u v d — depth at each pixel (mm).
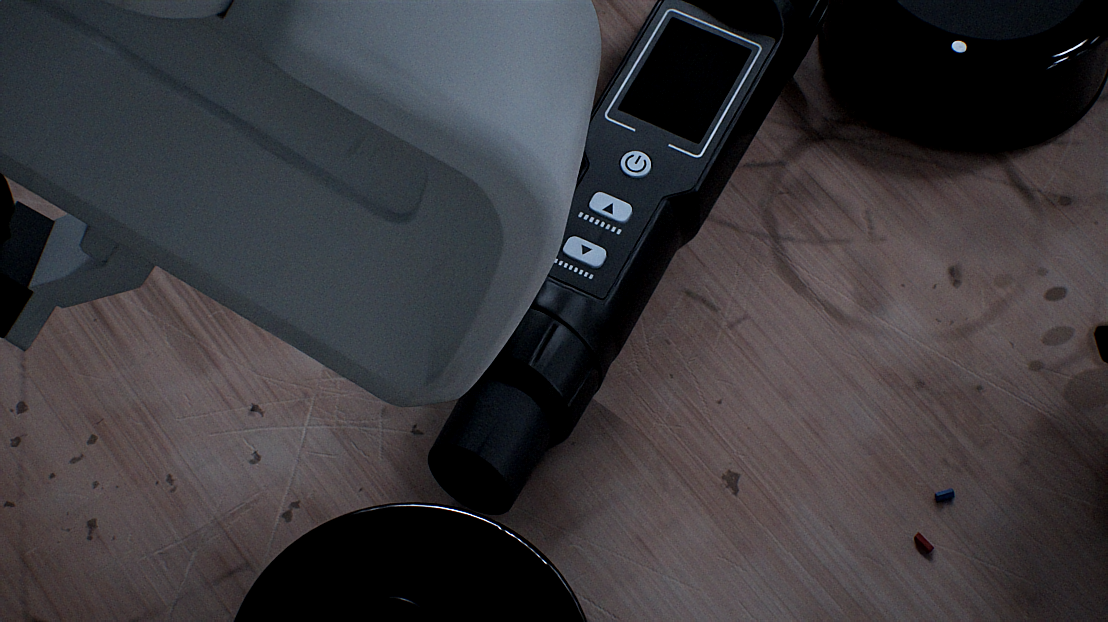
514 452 595
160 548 603
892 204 673
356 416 627
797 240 665
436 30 428
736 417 631
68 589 596
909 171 680
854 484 620
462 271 450
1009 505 618
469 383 470
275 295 465
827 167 680
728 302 652
